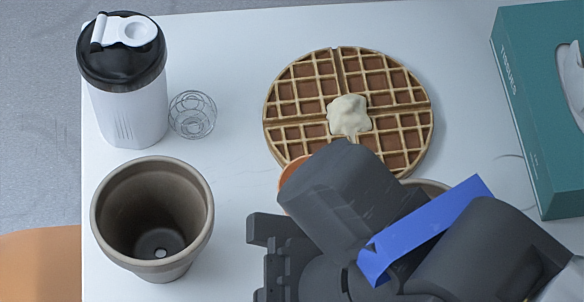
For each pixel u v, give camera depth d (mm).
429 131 1164
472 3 1250
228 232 1152
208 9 2187
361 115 1164
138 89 1091
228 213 1161
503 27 1165
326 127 1175
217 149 1194
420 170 1165
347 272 737
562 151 1094
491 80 1205
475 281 617
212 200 1056
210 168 1185
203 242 1047
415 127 1167
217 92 1224
